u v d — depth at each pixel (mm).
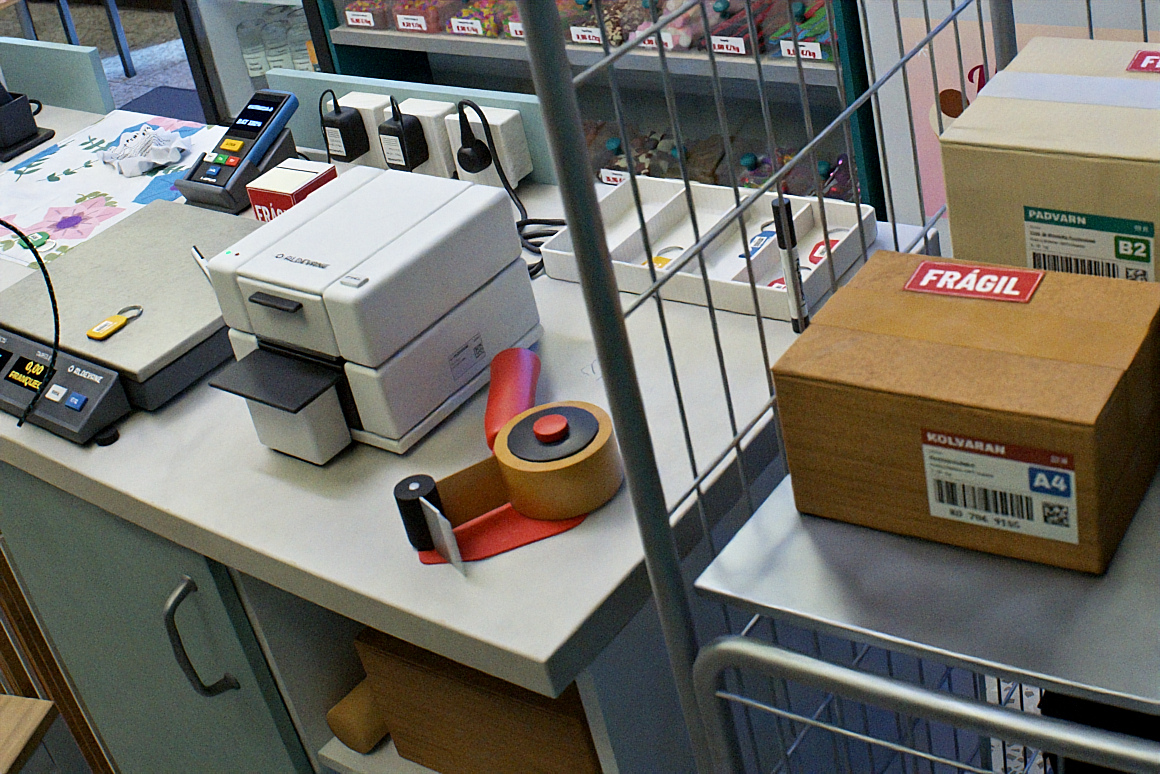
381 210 1398
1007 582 911
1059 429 873
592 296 886
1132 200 1064
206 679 1431
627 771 1117
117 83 5338
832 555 969
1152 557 903
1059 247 1112
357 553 1180
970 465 918
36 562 1575
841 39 2814
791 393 977
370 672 1350
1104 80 1176
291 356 1329
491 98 1779
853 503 985
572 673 1055
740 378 1331
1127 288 986
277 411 1299
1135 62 1196
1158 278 1075
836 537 985
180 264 1606
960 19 2659
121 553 1420
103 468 1350
